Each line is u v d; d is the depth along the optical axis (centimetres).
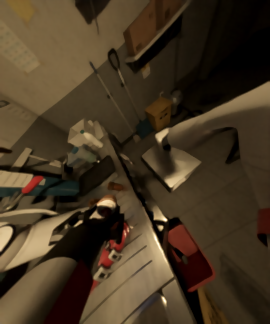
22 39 77.3
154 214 91.4
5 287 37.3
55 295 7.4
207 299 65.4
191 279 63.4
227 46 169.4
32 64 84.2
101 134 104.3
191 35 147.0
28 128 83.9
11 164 57.6
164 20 89.3
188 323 26.3
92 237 12.1
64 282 8.0
